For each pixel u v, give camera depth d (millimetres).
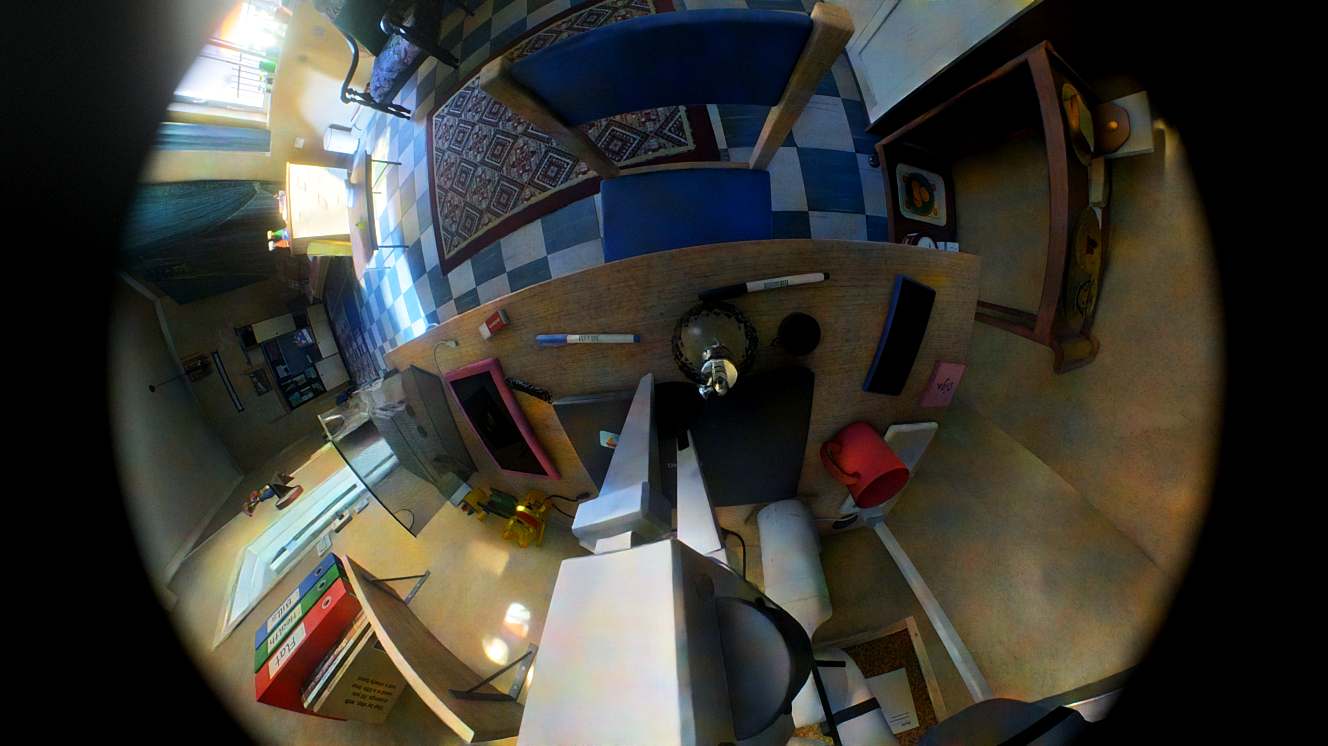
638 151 710
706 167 406
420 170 745
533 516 390
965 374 562
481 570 378
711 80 145
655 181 418
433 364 347
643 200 441
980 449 356
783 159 643
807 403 233
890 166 457
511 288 1042
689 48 99
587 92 153
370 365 1828
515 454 372
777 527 288
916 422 243
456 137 661
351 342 1802
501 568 398
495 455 393
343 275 1264
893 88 237
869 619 188
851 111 456
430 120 573
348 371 2283
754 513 350
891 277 181
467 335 298
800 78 112
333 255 858
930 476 398
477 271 1025
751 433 260
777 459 271
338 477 603
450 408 393
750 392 238
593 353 275
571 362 285
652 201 439
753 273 212
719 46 93
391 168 714
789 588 194
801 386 226
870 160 526
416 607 210
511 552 452
